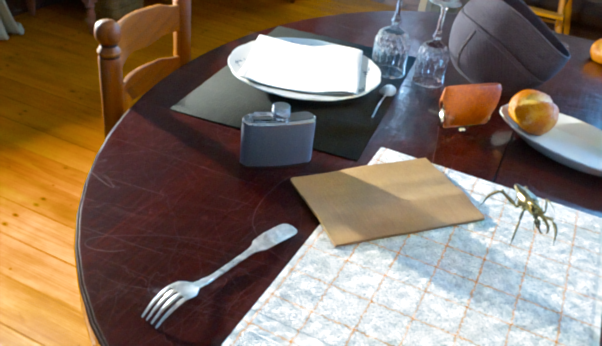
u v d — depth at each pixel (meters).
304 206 0.753
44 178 2.037
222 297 0.607
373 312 0.606
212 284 0.620
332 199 0.758
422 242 0.711
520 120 0.957
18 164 2.088
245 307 0.599
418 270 0.668
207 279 0.616
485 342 0.589
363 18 1.402
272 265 0.655
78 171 2.092
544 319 0.624
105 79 0.944
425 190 0.797
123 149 0.817
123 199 0.724
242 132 0.785
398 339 0.580
